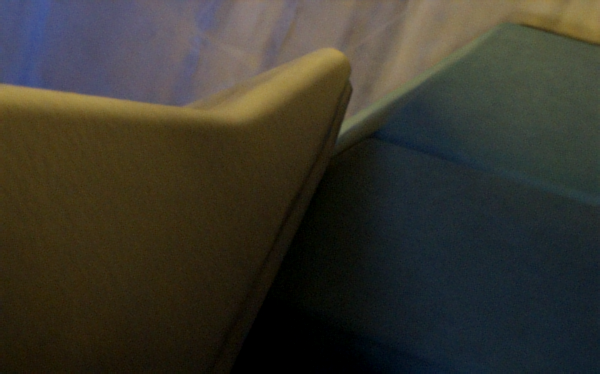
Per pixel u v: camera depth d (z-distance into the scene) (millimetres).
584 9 101
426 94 89
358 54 113
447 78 92
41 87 131
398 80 112
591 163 82
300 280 67
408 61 111
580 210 76
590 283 69
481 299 67
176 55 122
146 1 121
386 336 63
